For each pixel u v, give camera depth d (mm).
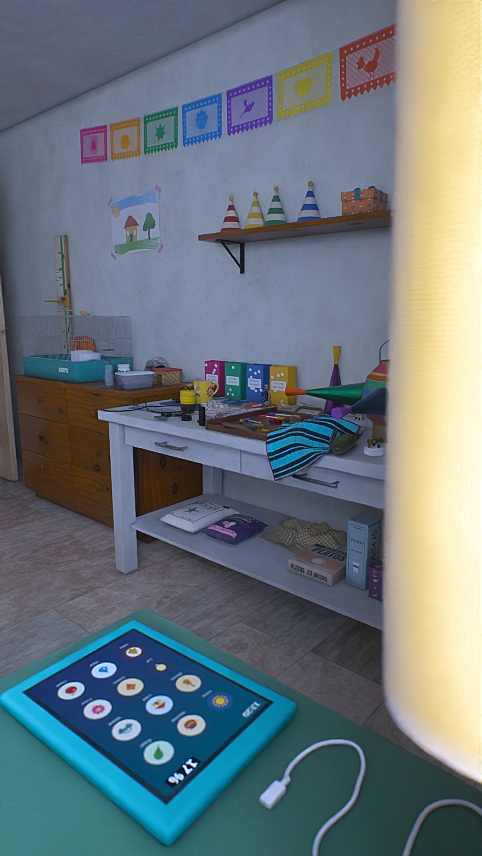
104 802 467
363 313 2169
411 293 163
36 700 566
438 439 164
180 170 2708
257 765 506
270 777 493
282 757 515
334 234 2201
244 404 2412
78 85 2998
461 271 149
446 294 153
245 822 449
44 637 1906
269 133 2332
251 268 2507
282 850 426
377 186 2052
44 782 487
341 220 1952
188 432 1914
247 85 2333
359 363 2215
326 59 2110
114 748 503
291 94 2233
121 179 3012
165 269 2888
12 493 3437
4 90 3066
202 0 2185
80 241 3353
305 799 470
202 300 2744
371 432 1842
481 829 443
